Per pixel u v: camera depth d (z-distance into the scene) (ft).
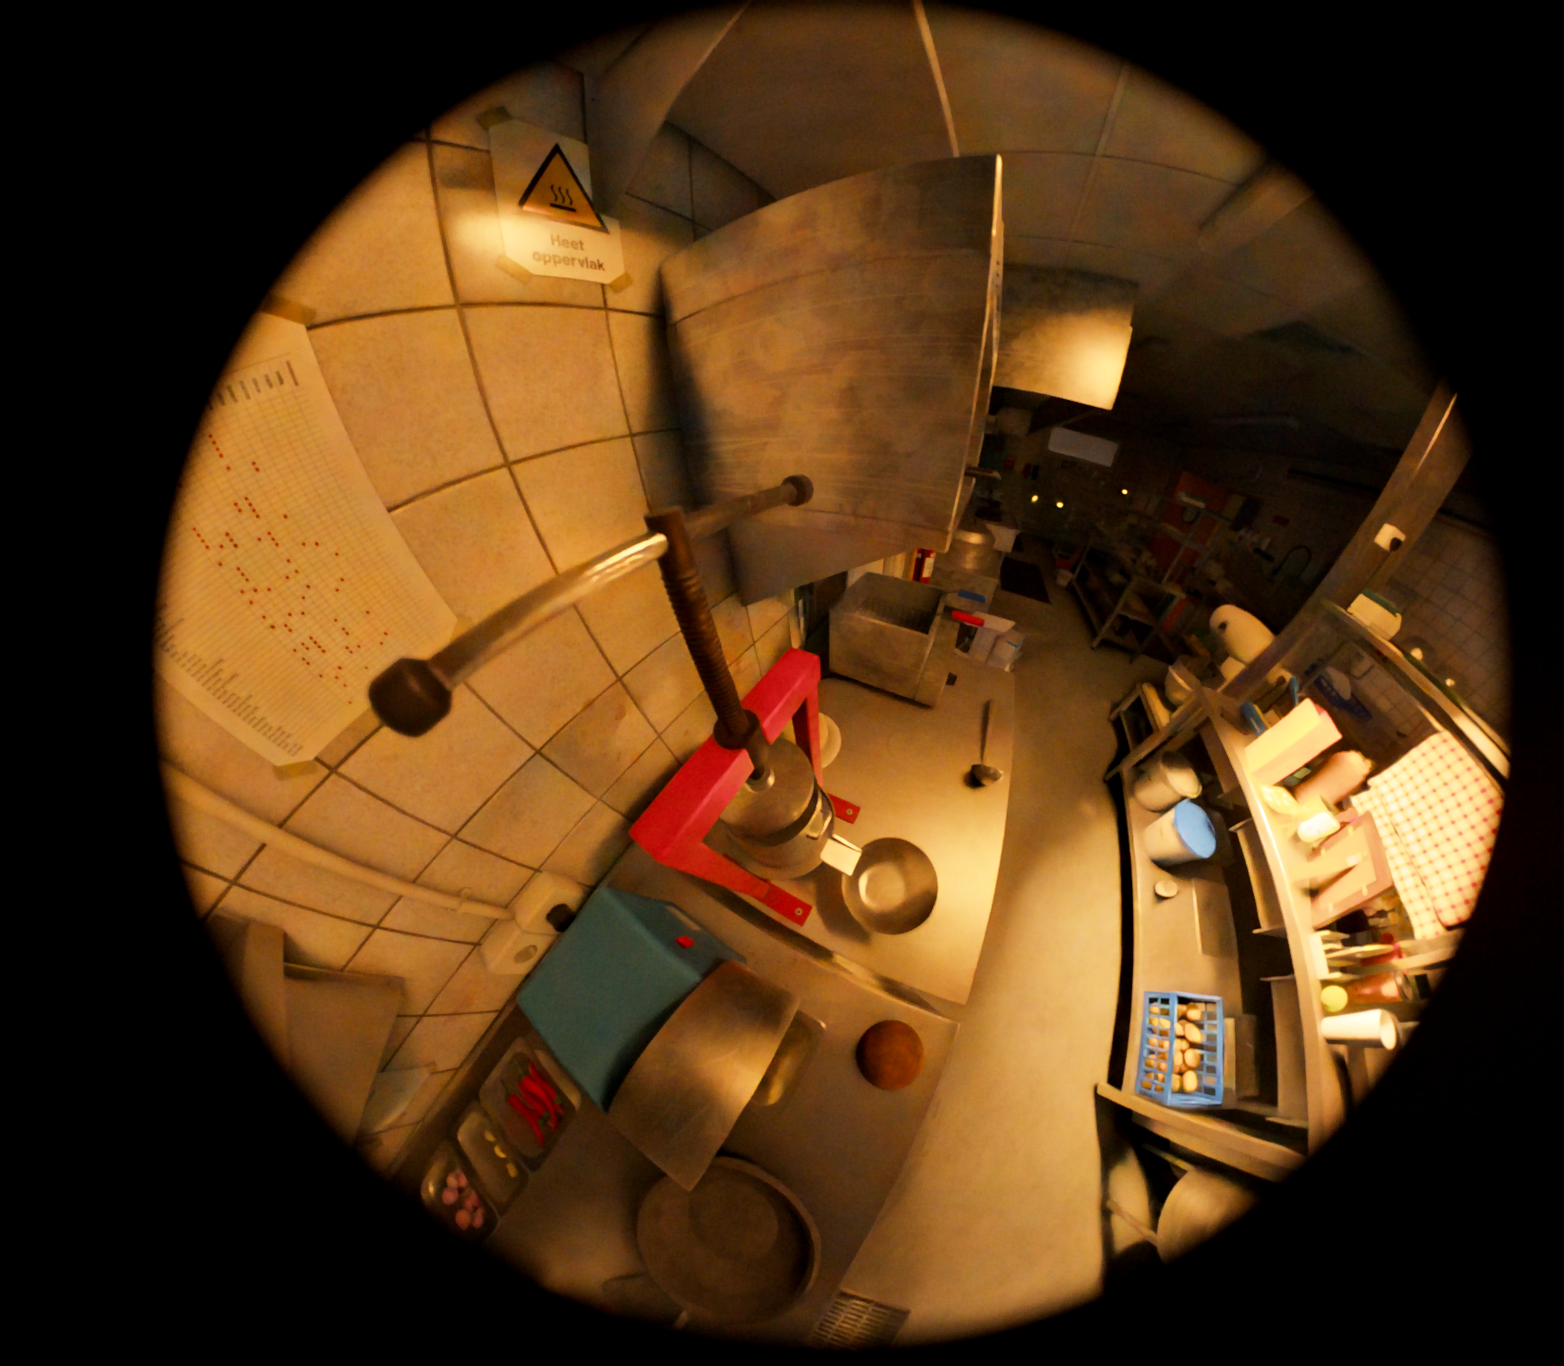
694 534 0.491
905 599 3.165
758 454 0.997
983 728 2.585
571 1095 0.524
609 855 1.363
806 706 1.249
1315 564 3.303
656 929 0.933
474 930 0.620
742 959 1.234
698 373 0.834
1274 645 2.080
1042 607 10.136
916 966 1.291
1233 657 2.847
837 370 0.693
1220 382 2.966
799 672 1.078
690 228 0.513
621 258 0.438
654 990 0.699
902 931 1.317
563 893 0.957
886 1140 0.592
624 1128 0.295
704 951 1.031
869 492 0.932
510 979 0.733
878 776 2.265
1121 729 5.805
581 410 0.663
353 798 0.298
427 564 0.442
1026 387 3.984
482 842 0.700
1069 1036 1.976
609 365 0.654
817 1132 0.633
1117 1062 1.510
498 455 0.511
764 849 1.098
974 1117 1.476
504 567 0.656
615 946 0.788
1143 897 2.715
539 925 0.828
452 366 0.286
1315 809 1.099
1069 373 3.428
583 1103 0.541
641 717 1.416
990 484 16.783
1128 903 3.116
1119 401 7.874
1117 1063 1.501
